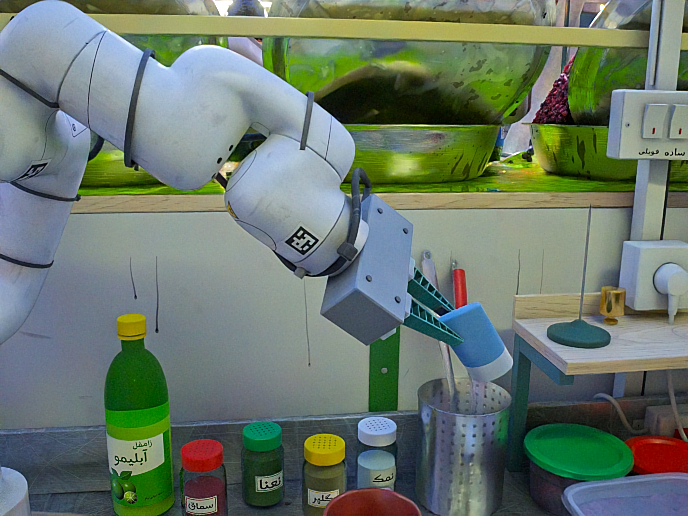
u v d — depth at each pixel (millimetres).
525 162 1342
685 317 849
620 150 795
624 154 797
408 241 628
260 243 829
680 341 759
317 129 544
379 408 900
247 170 535
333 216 550
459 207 855
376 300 546
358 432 791
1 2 741
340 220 553
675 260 822
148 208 800
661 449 824
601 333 751
